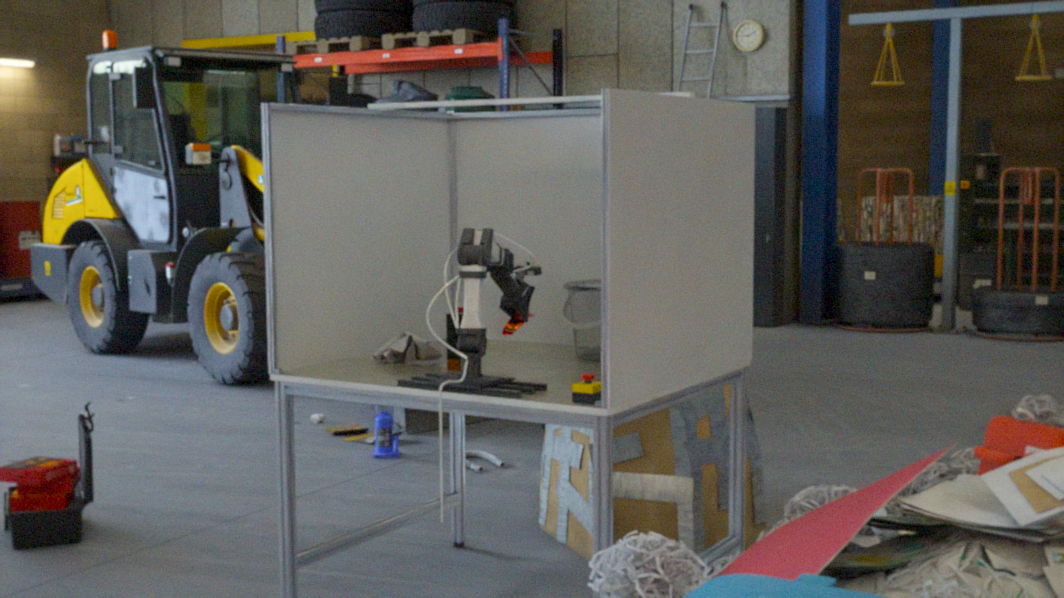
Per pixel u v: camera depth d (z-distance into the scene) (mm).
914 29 16830
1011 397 8330
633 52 12895
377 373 4186
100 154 10608
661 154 3746
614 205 3510
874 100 17179
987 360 9908
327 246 4408
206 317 9120
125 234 10269
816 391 8594
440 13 12636
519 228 4884
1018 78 11075
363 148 4549
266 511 5668
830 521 2637
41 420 7760
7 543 5206
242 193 9331
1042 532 2327
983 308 11161
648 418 4939
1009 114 16328
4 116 15318
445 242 5007
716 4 12406
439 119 4934
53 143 15942
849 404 8120
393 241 4723
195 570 4841
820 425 7470
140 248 10238
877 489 2752
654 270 3743
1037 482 2408
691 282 3972
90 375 9447
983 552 2402
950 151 11442
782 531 2940
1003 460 2888
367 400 4001
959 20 11328
